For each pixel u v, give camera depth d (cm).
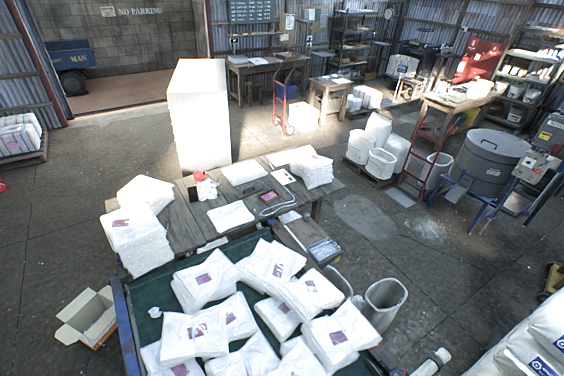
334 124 551.0
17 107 457.5
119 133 496.4
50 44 635.0
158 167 417.8
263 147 472.7
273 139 495.4
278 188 255.3
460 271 289.1
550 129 239.1
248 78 648.6
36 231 312.5
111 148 456.0
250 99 596.6
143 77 741.4
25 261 281.4
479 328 242.8
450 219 350.0
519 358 134.2
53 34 638.7
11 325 231.7
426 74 683.4
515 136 312.2
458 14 614.2
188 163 343.8
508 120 560.8
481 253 308.7
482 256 305.4
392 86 747.3
